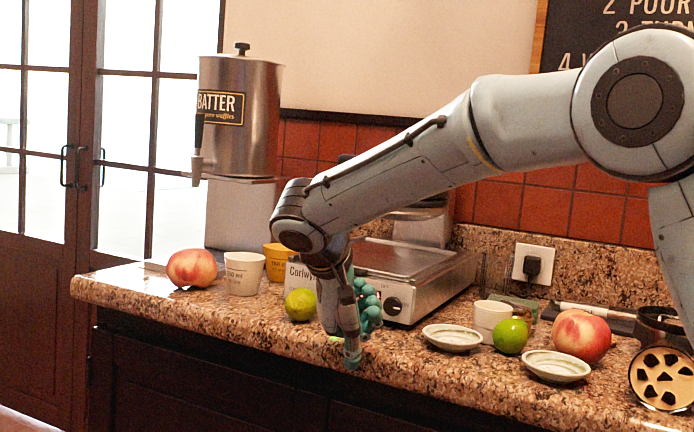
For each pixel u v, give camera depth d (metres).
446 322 1.146
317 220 0.725
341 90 1.586
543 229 1.382
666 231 0.433
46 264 2.341
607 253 1.315
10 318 2.452
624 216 1.307
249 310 1.116
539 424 0.854
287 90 1.656
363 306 0.947
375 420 0.993
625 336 1.155
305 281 1.151
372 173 0.644
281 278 1.322
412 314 1.064
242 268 1.185
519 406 0.862
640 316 1.023
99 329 1.255
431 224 1.406
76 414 2.320
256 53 1.690
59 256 2.292
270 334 1.039
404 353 0.966
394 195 0.649
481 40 1.420
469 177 0.592
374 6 1.528
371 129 1.546
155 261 1.354
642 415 0.814
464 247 1.451
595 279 1.330
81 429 2.314
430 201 1.166
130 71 2.081
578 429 0.830
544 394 0.857
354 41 1.559
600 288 1.327
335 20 1.578
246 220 1.486
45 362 2.381
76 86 2.182
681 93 0.406
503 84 0.535
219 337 1.090
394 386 0.951
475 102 0.544
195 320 1.107
